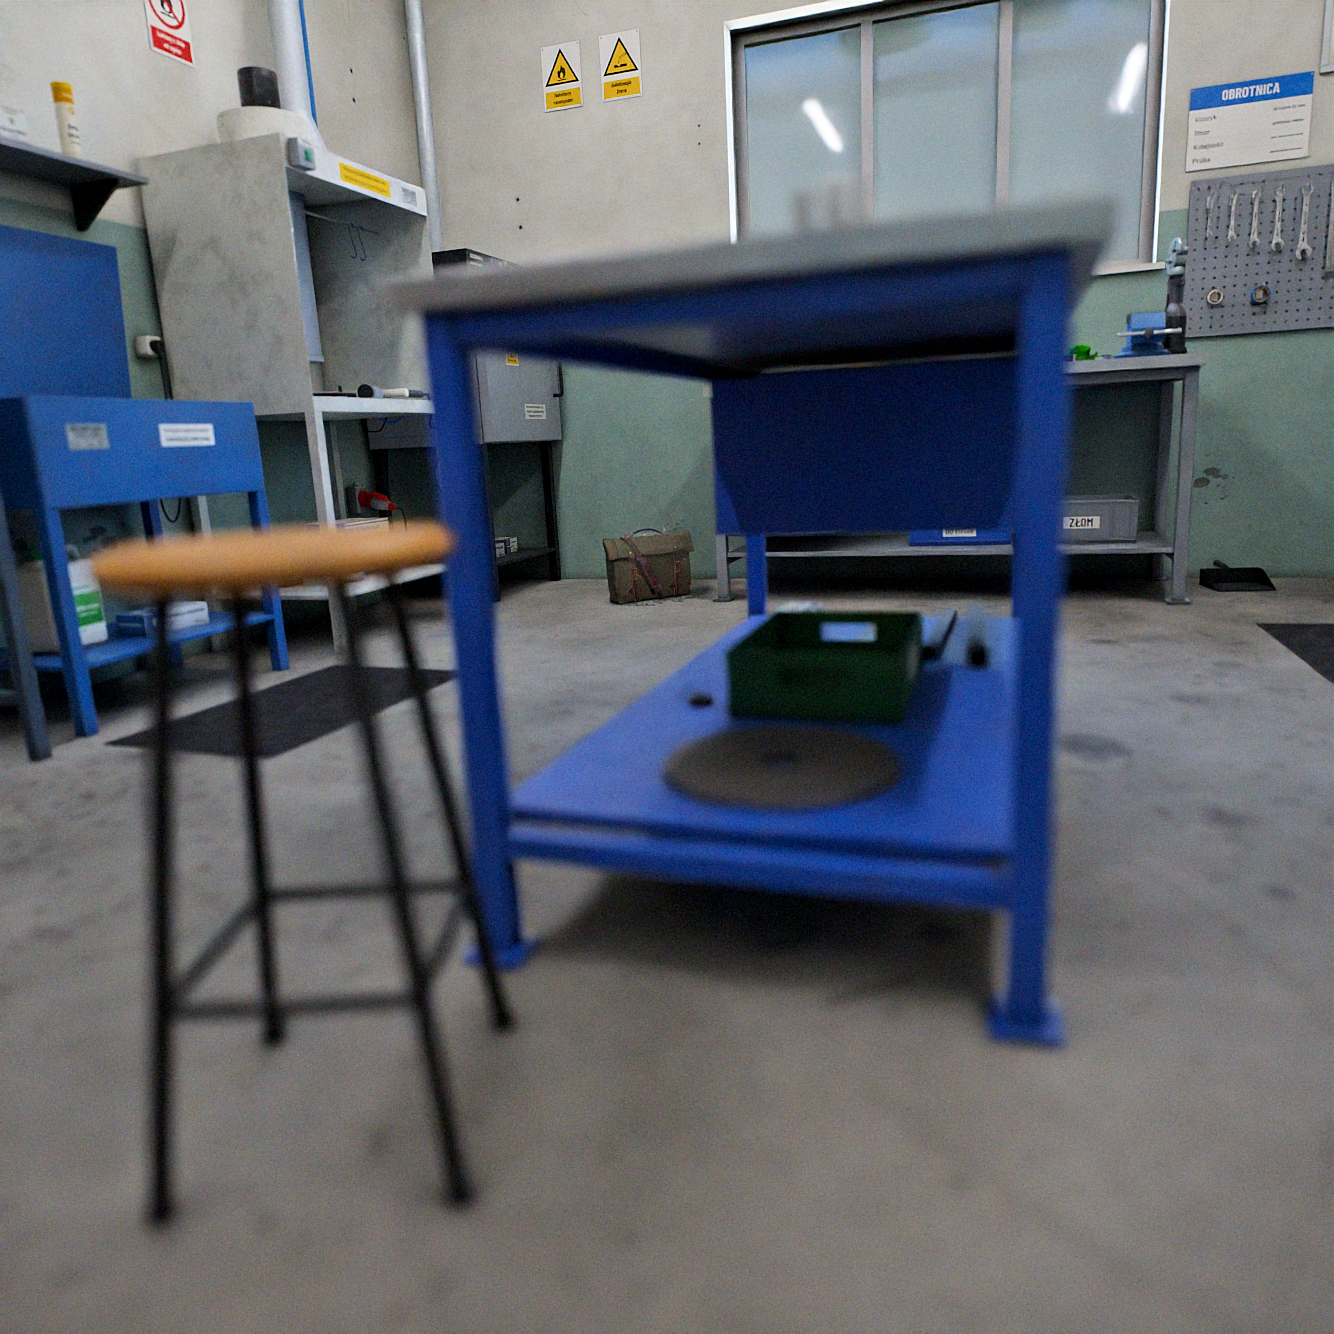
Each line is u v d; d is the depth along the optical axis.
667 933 1.415
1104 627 3.326
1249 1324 0.764
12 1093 1.126
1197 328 4.020
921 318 1.530
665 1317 0.796
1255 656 2.831
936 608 3.830
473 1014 1.237
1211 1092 1.026
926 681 1.912
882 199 4.482
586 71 4.609
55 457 2.496
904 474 2.061
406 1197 0.938
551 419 4.898
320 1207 0.931
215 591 0.790
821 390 2.078
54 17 3.069
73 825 1.966
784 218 4.638
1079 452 4.277
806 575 4.790
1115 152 4.149
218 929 1.497
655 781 1.429
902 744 1.539
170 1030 0.907
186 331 3.425
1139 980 1.236
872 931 1.391
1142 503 4.241
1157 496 4.142
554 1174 0.958
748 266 1.030
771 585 4.628
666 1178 0.946
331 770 2.228
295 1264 0.867
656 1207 0.910
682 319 1.087
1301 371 3.949
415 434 4.475
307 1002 0.903
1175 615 3.464
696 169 4.544
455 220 4.982
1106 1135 0.972
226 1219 0.922
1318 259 3.838
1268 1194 0.889
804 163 4.556
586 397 4.958
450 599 1.258
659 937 1.405
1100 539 3.859
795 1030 1.169
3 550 2.313
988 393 1.973
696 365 2.097
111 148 3.272
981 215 0.949
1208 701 2.414
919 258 0.984
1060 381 0.974
